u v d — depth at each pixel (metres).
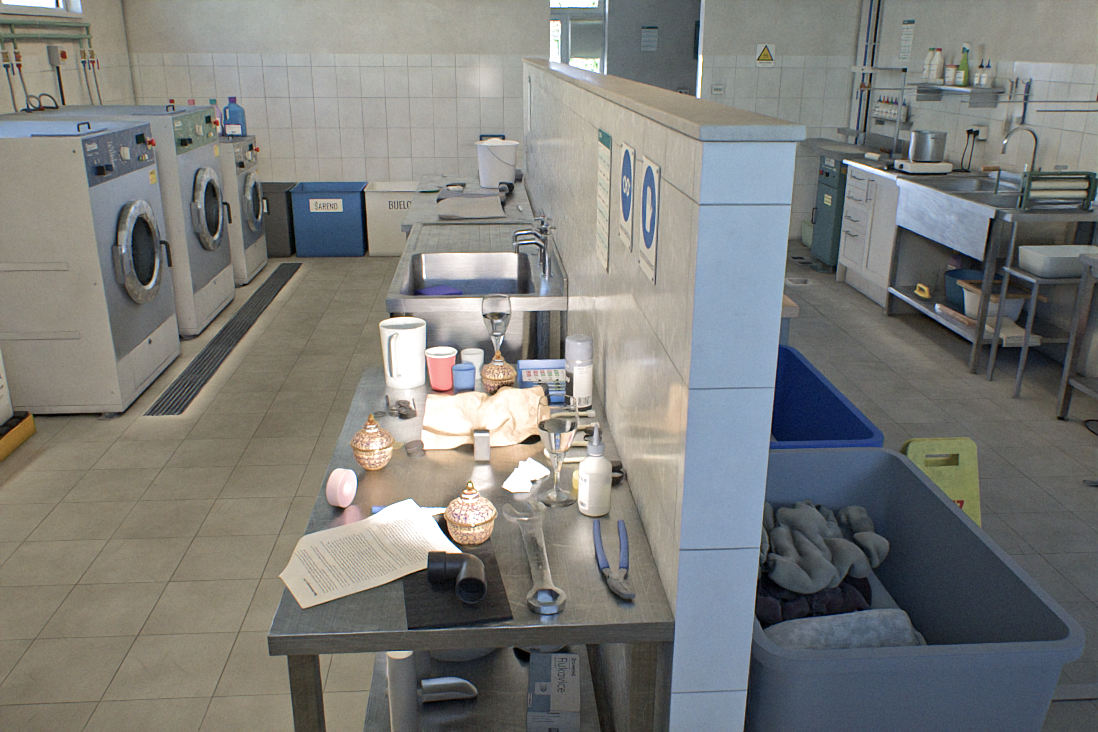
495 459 1.938
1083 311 4.297
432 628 1.378
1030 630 1.664
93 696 2.563
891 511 2.222
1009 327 5.177
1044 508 3.628
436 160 8.136
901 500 2.173
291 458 4.032
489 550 1.582
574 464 1.917
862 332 5.834
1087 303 4.286
